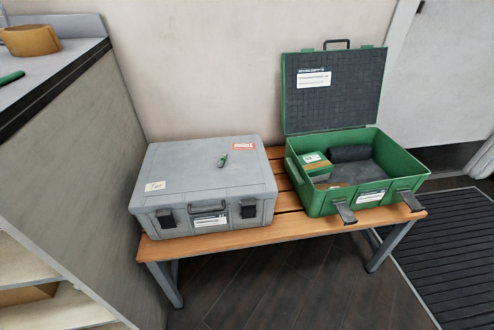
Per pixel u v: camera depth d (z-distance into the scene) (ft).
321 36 2.438
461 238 3.730
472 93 3.639
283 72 2.401
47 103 1.237
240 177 1.994
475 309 2.949
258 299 3.060
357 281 3.233
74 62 1.526
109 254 1.701
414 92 3.436
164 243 2.096
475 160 4.690
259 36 2.336
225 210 1.951
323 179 2.623
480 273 3.299
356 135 2.839
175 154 2.248
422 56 3.072
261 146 2.354
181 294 3.110
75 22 1.959
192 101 2.669
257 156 2.227
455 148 4.471
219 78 2.547
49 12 1.939
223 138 2.469
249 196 1.874
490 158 4.458
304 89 2.491
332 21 2.360
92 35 2.039
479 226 3.904
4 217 0.934
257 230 2.198
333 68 2.464
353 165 2.843
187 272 3.337
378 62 2.536
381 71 2.584
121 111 2.213
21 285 1.293
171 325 2.838
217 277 3.281
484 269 3.343
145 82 2.442
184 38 2.235
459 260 3.448
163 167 2.099
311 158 2.620
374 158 2.914
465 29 2.926
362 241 3.710
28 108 1.108
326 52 2.386
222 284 3.208
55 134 1.280
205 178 1.986
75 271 1.315
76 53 1.659
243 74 2.563
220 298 3.070
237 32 2.278
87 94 1.651
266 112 2.933
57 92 1.327
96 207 1.601
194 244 2.087
